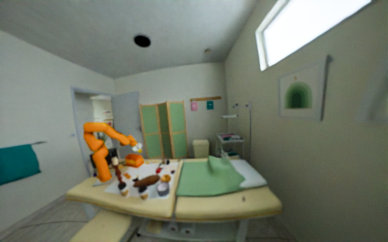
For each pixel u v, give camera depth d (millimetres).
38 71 950
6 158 774
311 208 464
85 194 535
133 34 1030
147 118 2065
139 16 801
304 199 495
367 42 314
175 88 2166
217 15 879
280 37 648
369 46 311
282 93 667
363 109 308
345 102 340
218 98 2095
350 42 334
